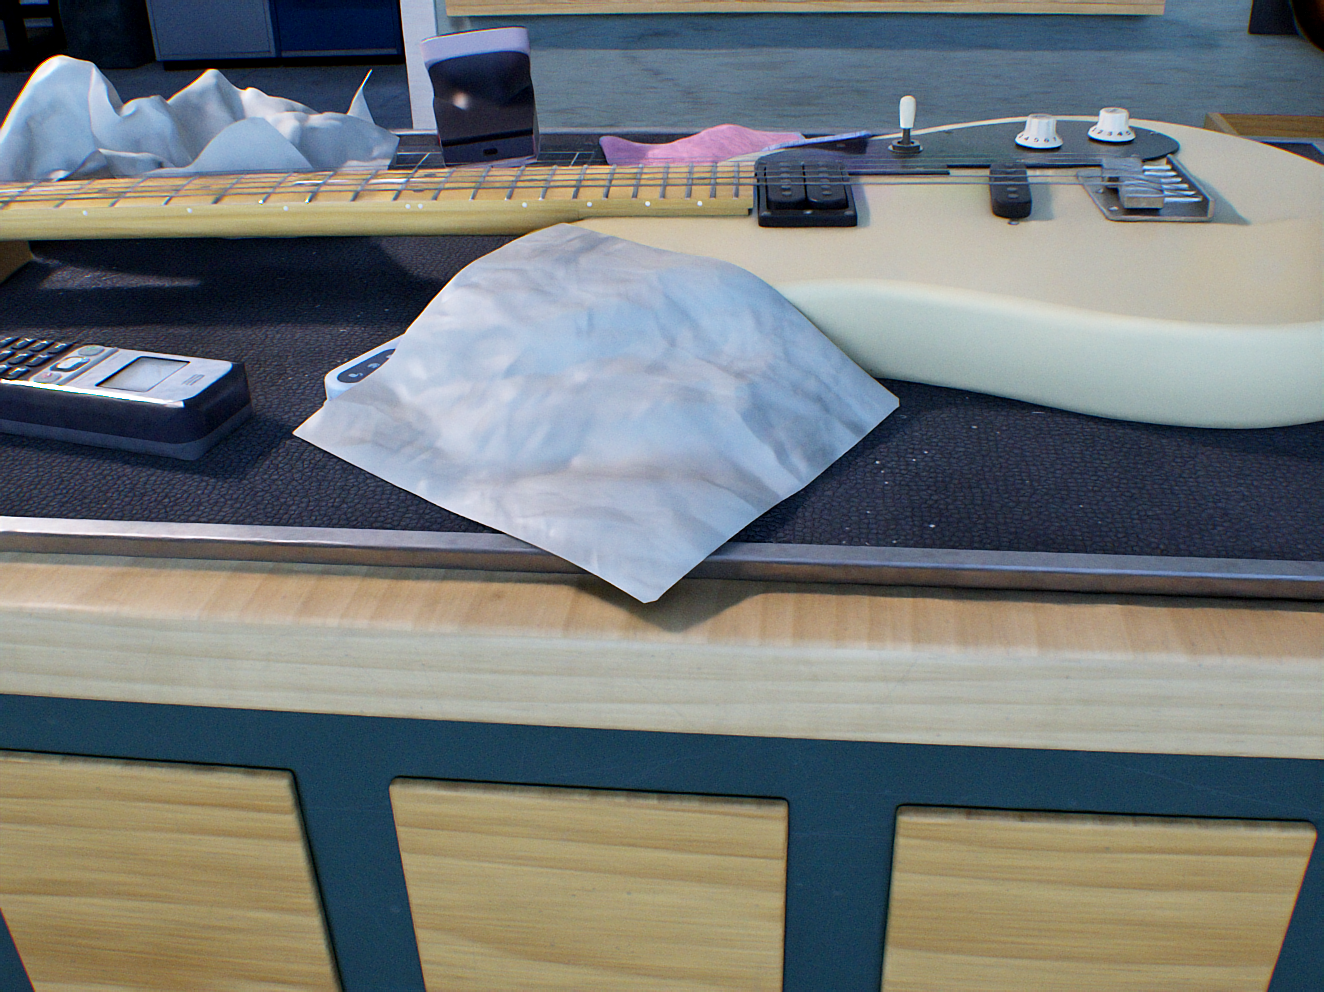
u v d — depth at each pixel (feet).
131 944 1.882
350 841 1.758
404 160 2.884
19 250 2.389
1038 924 1.661
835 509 1.582
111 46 19.070
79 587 1.532
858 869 1.682
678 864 1.675
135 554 1.579
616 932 1.751
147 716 1.687
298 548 1.547
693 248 1.945
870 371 1.868
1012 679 1.389
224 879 1.787
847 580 1.486
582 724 1.484
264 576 1.541
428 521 1.585
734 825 1.631
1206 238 1.936
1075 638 1.393
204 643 1.486
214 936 1.850
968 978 1.724
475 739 1.642
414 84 8.079
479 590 1.504
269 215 2.123
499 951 1.795
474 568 1.534
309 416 1.837
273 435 1.791
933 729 1.433
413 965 1.870
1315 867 1.601
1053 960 1.691
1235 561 1.452
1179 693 1.375
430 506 1.616
